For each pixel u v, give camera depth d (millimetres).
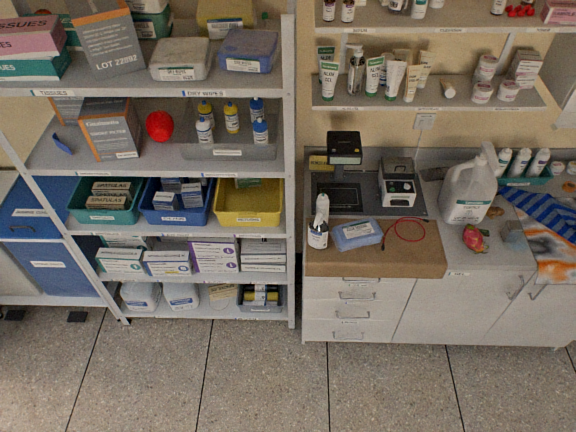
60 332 2471
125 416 2167
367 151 2022
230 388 2247
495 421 2119
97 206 1791
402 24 1360
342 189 1925
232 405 2192
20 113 1944
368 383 2251
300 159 2102
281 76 1287
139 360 2355
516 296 1878
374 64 1531
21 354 2390
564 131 1918
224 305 2420
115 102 1471
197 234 1799
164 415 2167
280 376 2283
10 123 1990
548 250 1696
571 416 2127
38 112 1936
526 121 1883
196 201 1847
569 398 2183
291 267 1961
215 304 2425
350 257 1693
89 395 2238
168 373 2305
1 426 2148
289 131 1357
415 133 1955
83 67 1341
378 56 1672
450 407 2166
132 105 1541
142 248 2128
